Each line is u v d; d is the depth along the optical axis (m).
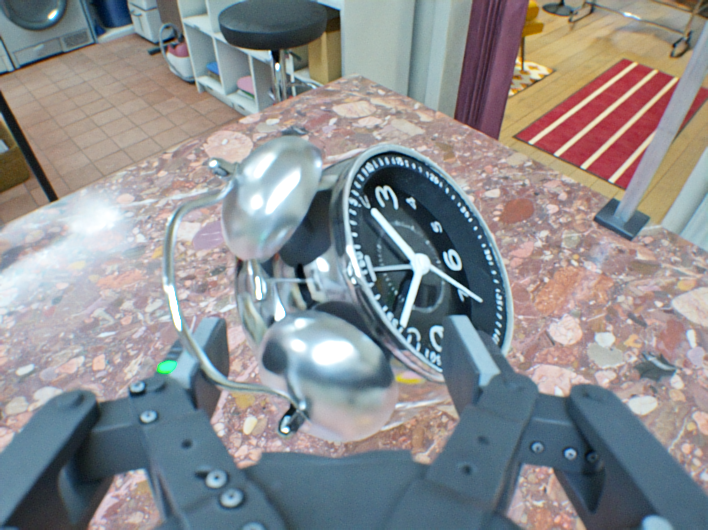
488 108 1.991
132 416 0.106
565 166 2.244
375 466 0.088
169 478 0.076
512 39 1.769
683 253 0.591
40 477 0.081
